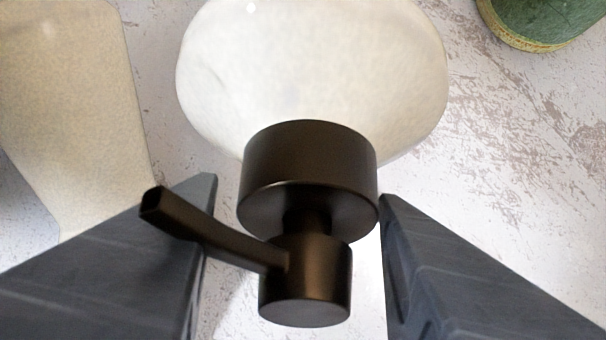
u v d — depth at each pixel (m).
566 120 0.347
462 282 0.090
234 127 0.124
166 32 0.324
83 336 0.064
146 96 0.314
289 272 0.102
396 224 0.111
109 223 0.091
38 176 0.225
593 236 0.331
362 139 0.116
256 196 0.110
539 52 0.353
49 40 0.205
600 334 0.081
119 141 0.231
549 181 0.335
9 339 0.062
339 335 0.298
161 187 0.084
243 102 0.118
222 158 0.311
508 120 0.341
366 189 0.111
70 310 0.067
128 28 0.321
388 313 0.107
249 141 0.119
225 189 0.307
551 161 0.339
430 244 0.103
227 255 0.093
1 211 0.289
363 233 0.122
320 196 0.109
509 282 0.093
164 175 0.305
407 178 0.323
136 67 0.317
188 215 0.086
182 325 0.069
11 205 0.290
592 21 0.318
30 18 0.202
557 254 0.325
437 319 0.082
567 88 0.352
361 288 0.305
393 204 0.120
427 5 0.352
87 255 0.080
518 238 0.324
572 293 0.321
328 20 0.109
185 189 0.110
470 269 0.095
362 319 0.301
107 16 0.224
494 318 0.081
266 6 0.109
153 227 0.092
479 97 0.342
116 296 0.072
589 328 0.083
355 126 0.117
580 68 0.357
